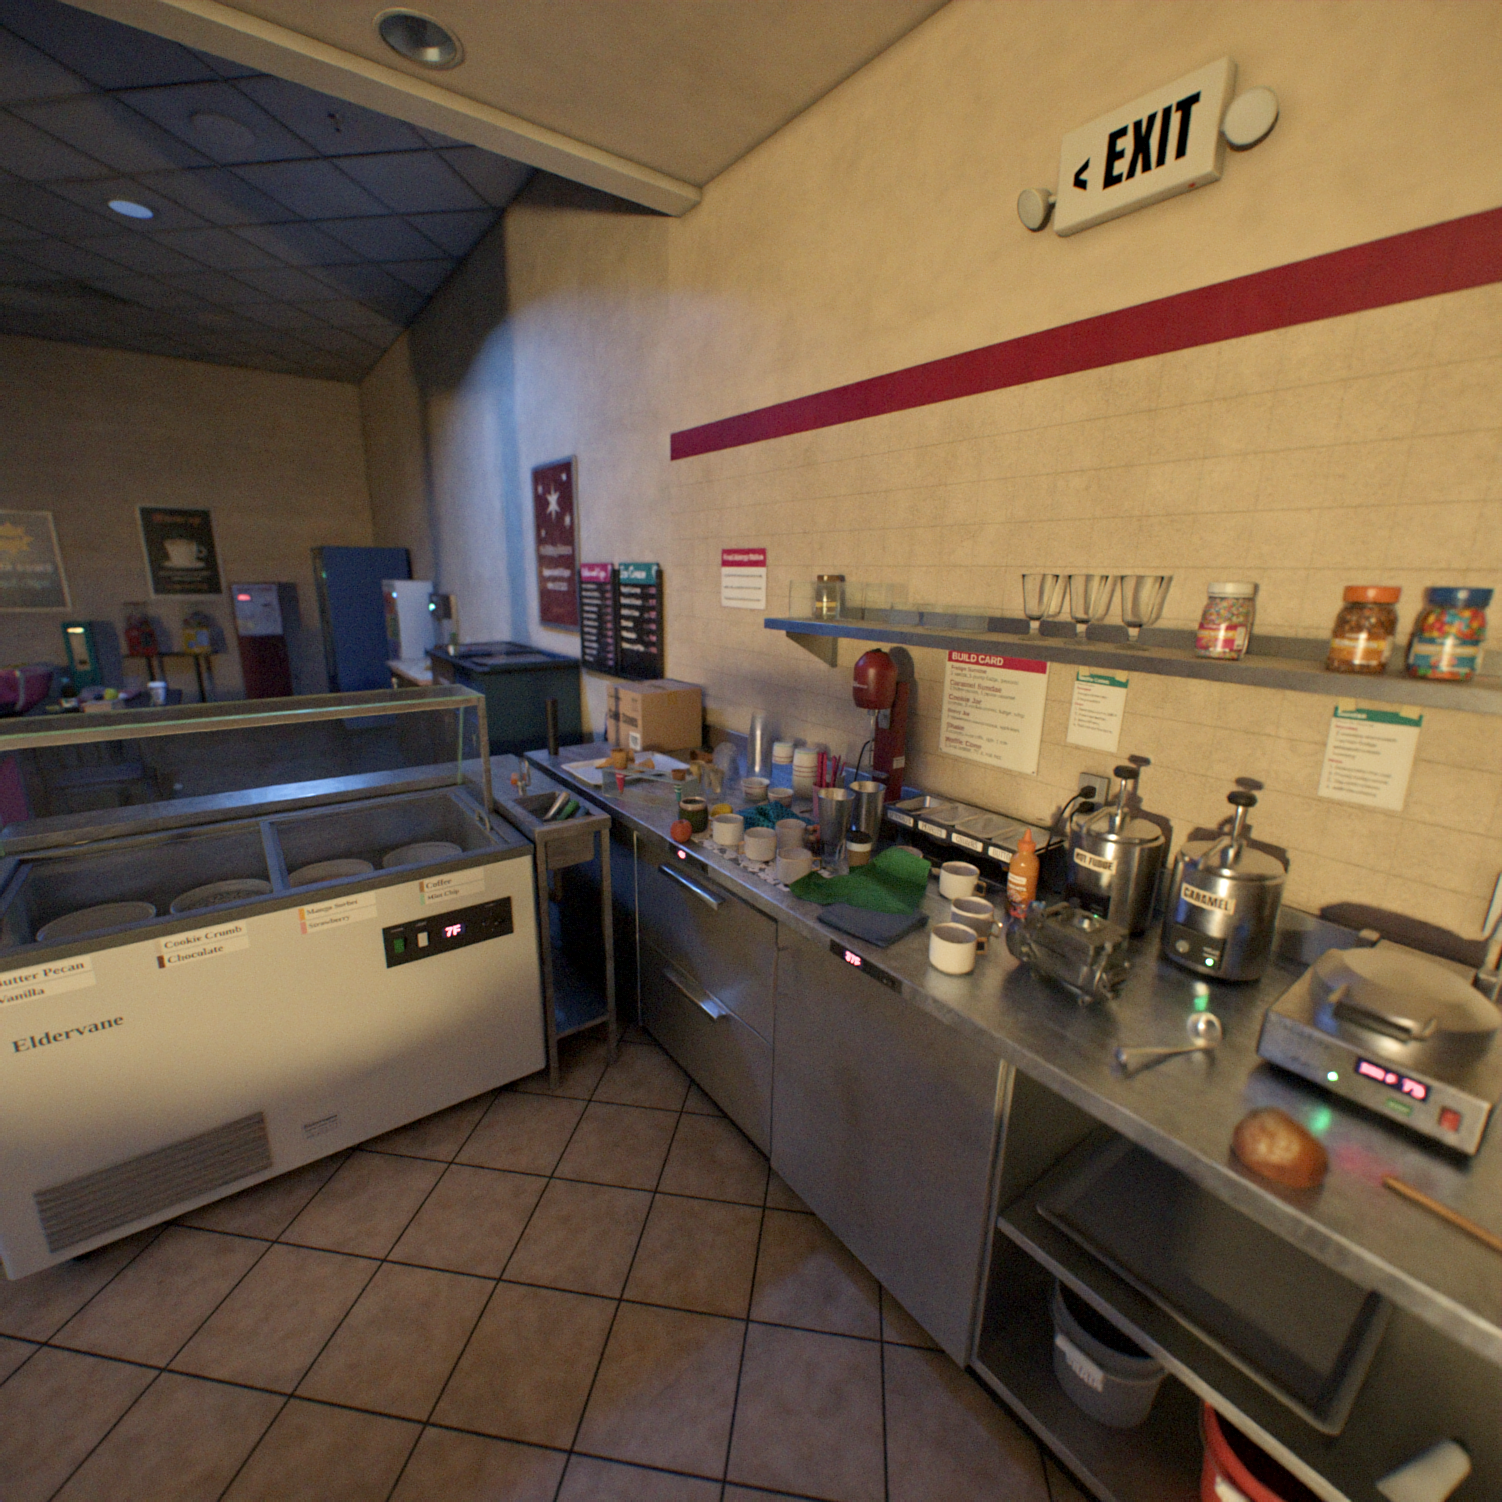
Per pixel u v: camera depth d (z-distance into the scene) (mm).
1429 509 1193
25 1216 1521
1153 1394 1255
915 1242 1444
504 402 4553
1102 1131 1497
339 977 1813
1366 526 1262
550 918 3023
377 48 1942
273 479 7841
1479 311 1114
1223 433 1419
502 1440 1357
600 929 2584
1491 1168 916
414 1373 1468
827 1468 1323
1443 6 1097
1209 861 1330
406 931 1887
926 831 1908
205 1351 1499
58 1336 1519
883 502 2150
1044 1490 1294
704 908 1953
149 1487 1271
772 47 1921
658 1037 2308
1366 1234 821
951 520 1964
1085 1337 1247
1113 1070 1094
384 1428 1371
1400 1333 1094
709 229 2642
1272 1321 1109
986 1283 1332
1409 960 1086
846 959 1458
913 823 1942
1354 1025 961
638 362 3173
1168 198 1434
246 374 7512
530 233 3902
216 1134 1715
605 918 2273
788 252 2328
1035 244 1670
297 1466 1308
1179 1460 1218
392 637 6706
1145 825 1516
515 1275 1680
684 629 3165
